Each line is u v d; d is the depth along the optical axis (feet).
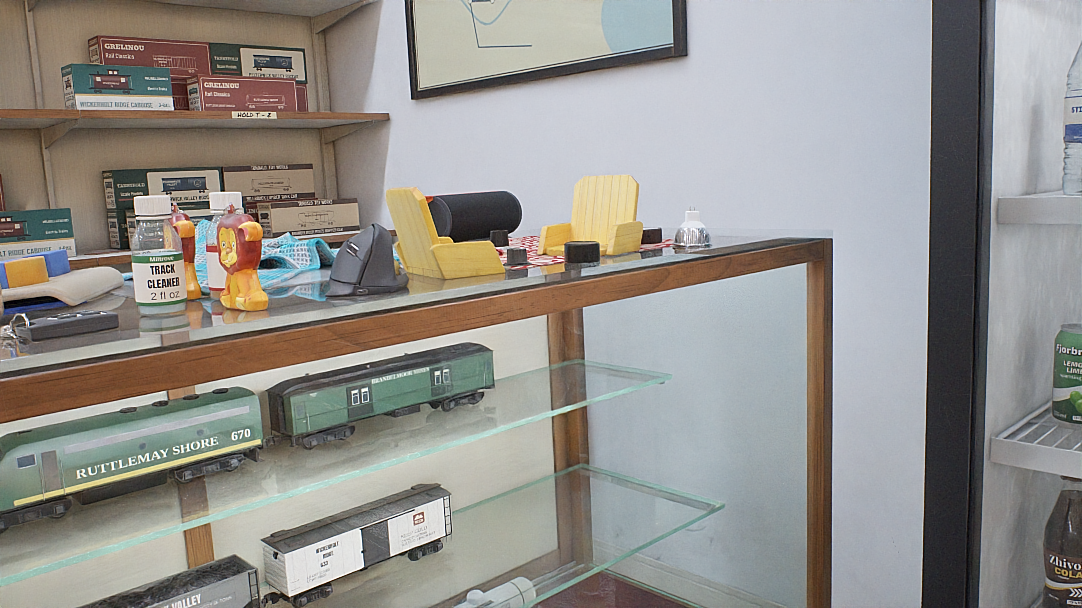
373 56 8.942
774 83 5.700
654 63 6.380
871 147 5.287
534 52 7.218
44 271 2.616
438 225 4.230
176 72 8.121
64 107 7.797
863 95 5.277
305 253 3.335
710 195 6.186
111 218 7.978
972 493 3.176
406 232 2.932
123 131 8.163
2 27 7.411
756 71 5.783
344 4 8.819
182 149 8.557
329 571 3.697
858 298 5.484
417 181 8.687
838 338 5.621
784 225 5.792
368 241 2.507
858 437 5.614
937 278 3.150
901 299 5.283
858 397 5.576
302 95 9.033
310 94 9.463
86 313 2.046
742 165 5.962
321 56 9.519
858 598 5.770
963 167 3.031
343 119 8.490
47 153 7.696
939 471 3.242
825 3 5.369
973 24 2.941
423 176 8.604
